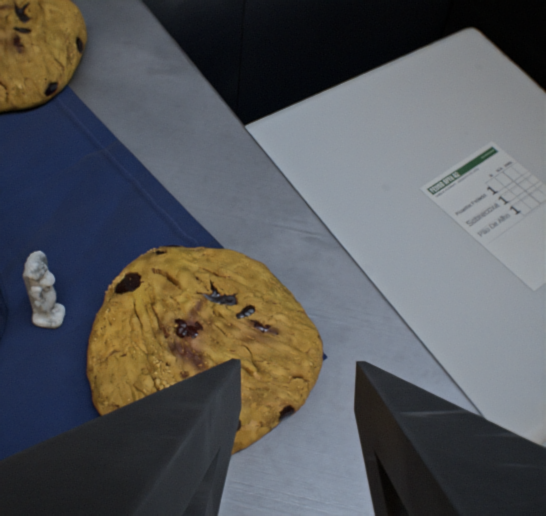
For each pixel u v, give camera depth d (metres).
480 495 0.086
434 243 0.815
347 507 0.292
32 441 0.298
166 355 0.297
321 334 0.329
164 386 0.291
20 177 0.361
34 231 0.346
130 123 0.383
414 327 0.763
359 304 0.337
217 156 0.375
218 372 0.134
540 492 0.087
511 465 0.094
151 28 0.417
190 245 0.346
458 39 0.975
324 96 0.915
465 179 0.861
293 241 0.352
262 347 0.301
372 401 0.127
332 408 0.312
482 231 0.826
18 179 0.360
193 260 0.322
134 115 0.386
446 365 0.744
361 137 0.885
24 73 0.372
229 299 0.312
